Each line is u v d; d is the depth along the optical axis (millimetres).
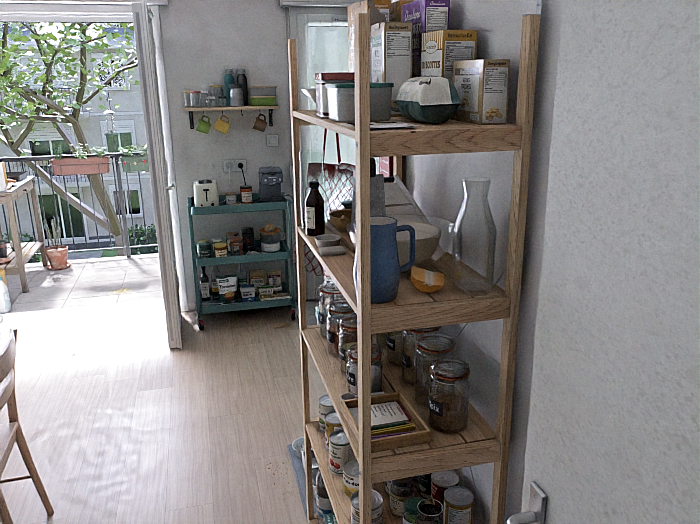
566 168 790
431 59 1386
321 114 1515
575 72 754
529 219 1243
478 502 1582
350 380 1577
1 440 2202
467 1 1431
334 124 1290
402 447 1368
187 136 4276
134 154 5774
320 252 1585
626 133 675
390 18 1677
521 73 1158
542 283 870
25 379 3613
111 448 2929
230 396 3390
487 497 1557
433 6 1432
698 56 571
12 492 2628
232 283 4365
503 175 1333
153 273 5529
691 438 620
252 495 2588
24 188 5261
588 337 774
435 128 1160
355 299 1277
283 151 4470
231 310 4282
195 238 4489
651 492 684
